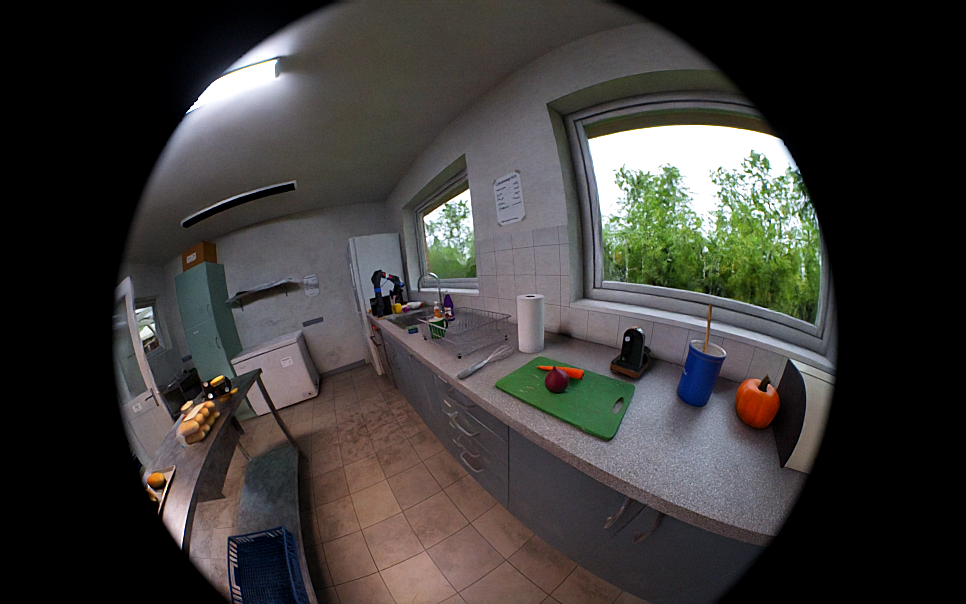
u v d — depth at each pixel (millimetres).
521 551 660
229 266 1413
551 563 561
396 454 1378
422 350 981
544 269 966
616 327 751
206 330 1061
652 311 657
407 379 1516
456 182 1515
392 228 2591
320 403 2024
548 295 995
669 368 546
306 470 1101
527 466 563
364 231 2607
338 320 2676
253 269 1691
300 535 497
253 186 872
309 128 650
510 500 738
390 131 1047
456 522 863
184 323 792
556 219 826
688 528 147
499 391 606
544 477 507
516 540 726
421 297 2306
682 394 389
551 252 903
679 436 293
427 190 1746
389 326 1514
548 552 624
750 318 325
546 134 660
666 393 438
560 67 376
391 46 258
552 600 364
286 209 1666
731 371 359
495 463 735
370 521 823
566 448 369
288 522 531
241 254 1507
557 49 296
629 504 282
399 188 2091
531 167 807
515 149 823
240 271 1556
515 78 564
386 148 1279
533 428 443
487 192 1091
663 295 666
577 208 829
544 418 469
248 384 719
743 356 313
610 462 307
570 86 425
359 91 523
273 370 1714
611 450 333
